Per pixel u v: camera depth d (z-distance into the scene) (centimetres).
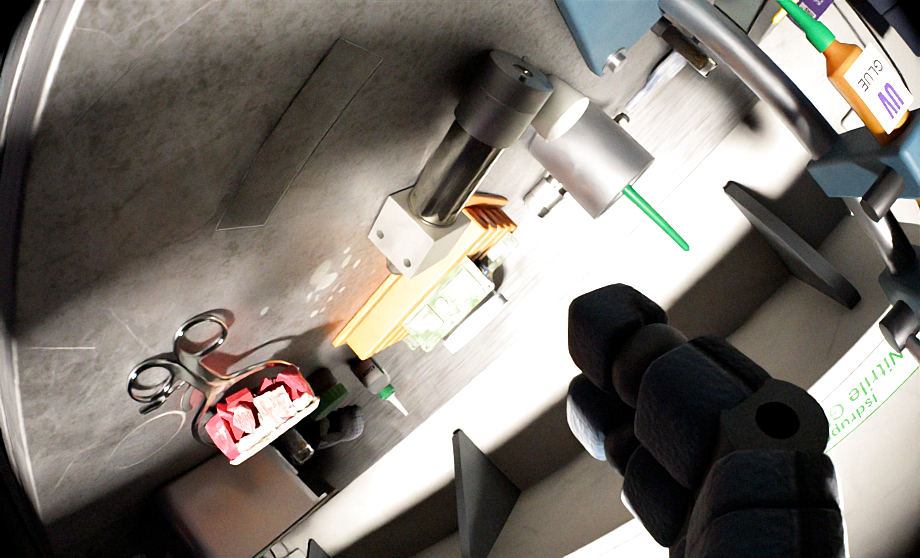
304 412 27.2
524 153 36.0
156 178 10.3
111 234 10.2
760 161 51.7
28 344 9.4
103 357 13.6
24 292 8.2
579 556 41.8
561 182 34.7
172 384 18.7
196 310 17.3
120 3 5.6
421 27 13.9
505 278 64.5
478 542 59.0
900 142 11.2
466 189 22.1
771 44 47.0
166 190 11.0
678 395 5.7
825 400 30.5
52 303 9.6
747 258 55.0
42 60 5.4
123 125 8.1
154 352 16.7
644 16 23.4
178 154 10.4
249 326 23.0
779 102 20.9
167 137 9.6
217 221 14.2
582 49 23.5
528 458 72.5
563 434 69.5
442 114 20.6
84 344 12.1
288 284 22.9
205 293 17.0
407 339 46.0
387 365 74.4
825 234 49.7
